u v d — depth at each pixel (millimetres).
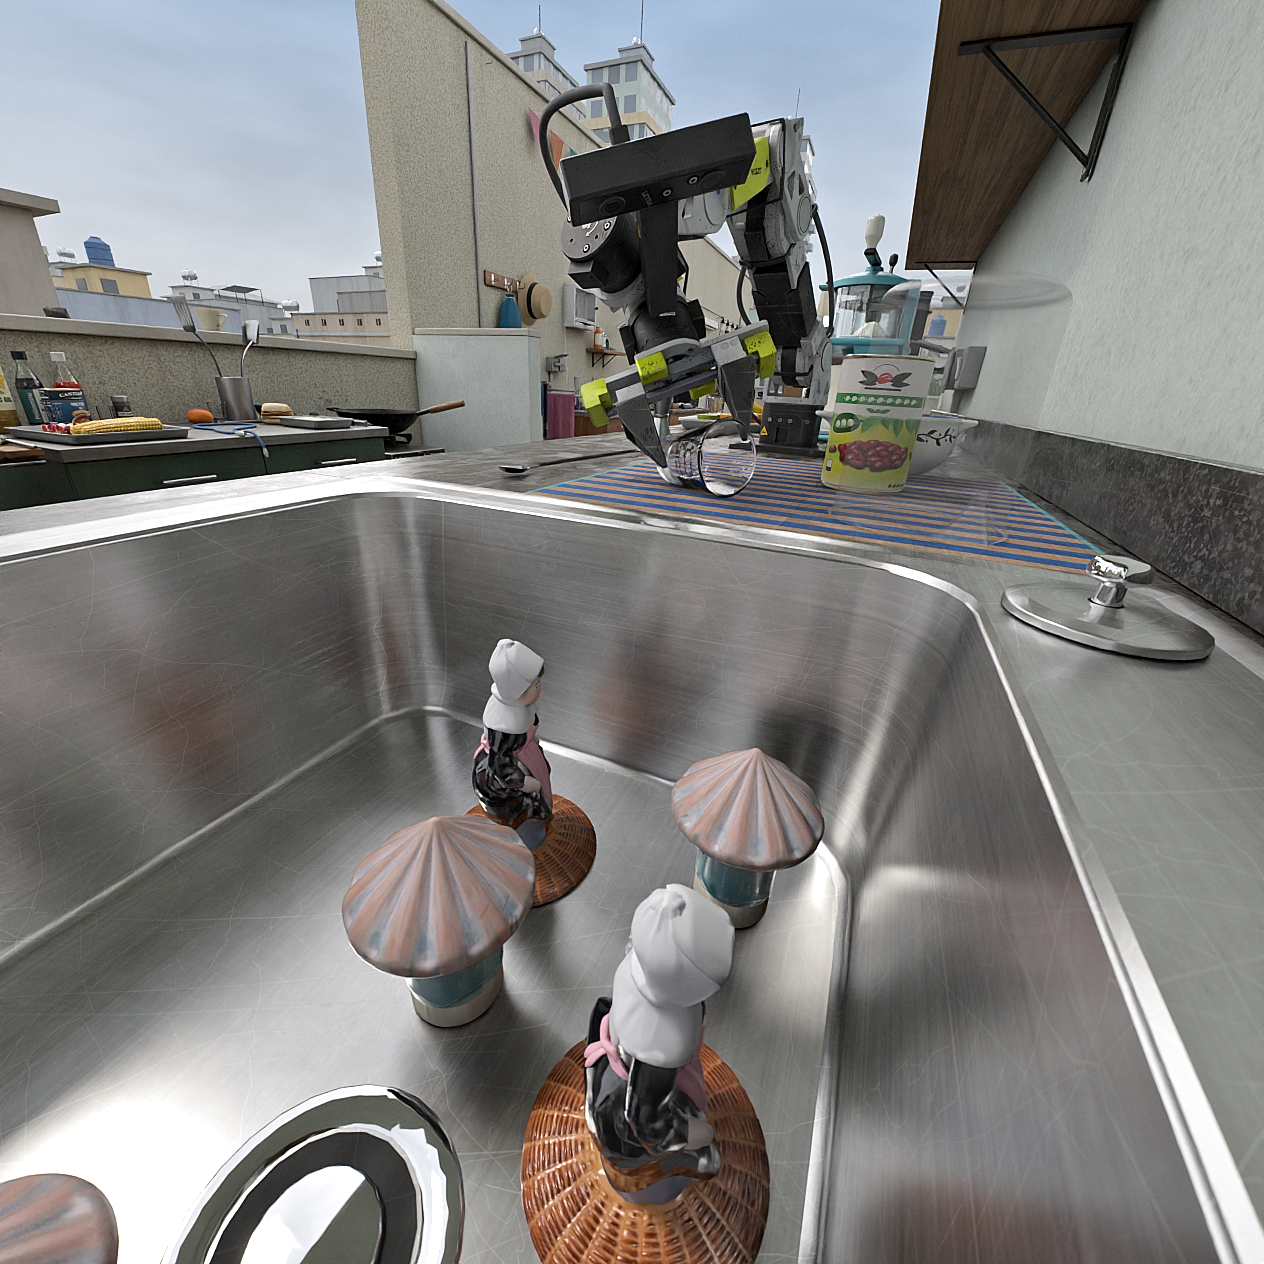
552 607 362
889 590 271
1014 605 210
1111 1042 77
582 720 381
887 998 181
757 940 265
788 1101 204
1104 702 151
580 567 343
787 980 247
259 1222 163
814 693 307
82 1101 190
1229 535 242
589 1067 155
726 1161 178
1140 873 95
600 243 392
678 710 347
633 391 436
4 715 224
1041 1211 80
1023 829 124
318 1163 179
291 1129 187
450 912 185
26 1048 204
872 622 280
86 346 1590
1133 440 400
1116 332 474
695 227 439
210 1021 218
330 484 380
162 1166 176
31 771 235
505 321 3201
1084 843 103
